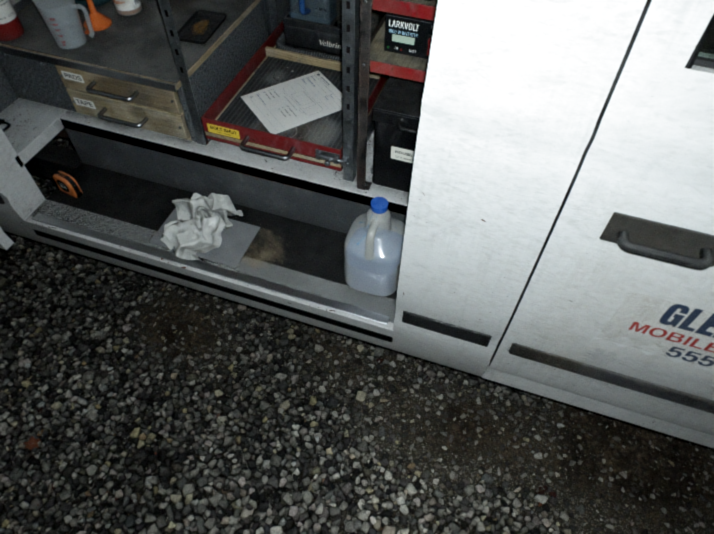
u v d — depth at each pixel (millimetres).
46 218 1651
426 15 1063
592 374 1258
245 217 1669
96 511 1675
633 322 1072
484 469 1766
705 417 1260
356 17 1147
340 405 1900
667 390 1210
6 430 1819
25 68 1608
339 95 1659
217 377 1952
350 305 1473
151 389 1922
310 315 1524
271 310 1618
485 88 810
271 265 1556
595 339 1154
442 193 979
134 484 1730
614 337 1127
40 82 1634
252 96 1649
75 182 1678
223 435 1824
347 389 1931
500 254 1050
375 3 1079
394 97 1330
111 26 1604
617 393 1305
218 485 1723
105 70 1467
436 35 780
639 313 1047
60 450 1789
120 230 1629
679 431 1397
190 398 1917
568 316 1124
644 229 888
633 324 1076
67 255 2286
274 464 1763
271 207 1662
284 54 1761
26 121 1656
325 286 1513
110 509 1671
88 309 2123
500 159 884
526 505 1708
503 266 1073
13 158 1552
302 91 1670
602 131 793
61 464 1756
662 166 805
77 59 1494
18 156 1566
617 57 723
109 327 2075
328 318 1504
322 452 1790
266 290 1502
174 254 1572
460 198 974
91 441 1808
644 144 785
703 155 769
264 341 2052
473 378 1963
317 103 1633
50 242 1754
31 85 1659
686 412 1270
